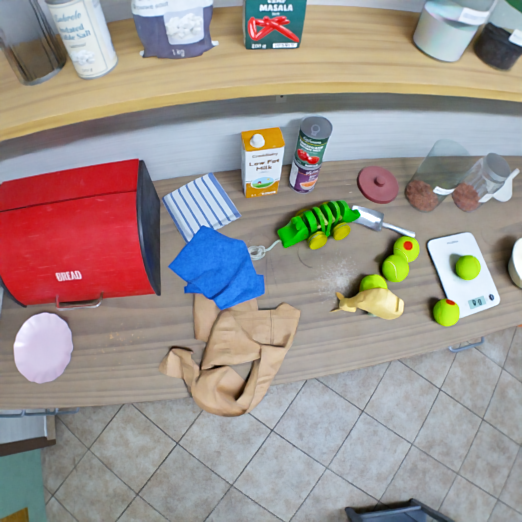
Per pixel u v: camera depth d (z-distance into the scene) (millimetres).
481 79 440
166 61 415
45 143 680
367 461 1406
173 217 830
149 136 742
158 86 393
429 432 1455
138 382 685
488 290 774
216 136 786
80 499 1280
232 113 724
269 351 689
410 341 738
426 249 832
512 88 441
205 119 727
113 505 1284
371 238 837
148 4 329
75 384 674
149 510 1288
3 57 432
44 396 658
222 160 877
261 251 788
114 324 731
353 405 1510
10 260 630
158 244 787
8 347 694
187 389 685
